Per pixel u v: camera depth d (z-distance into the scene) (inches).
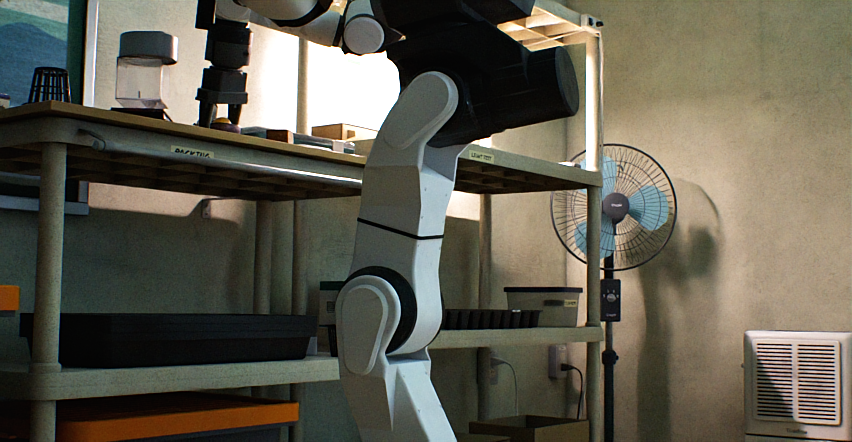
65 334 71.44
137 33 77.98
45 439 64.49
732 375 141.64
